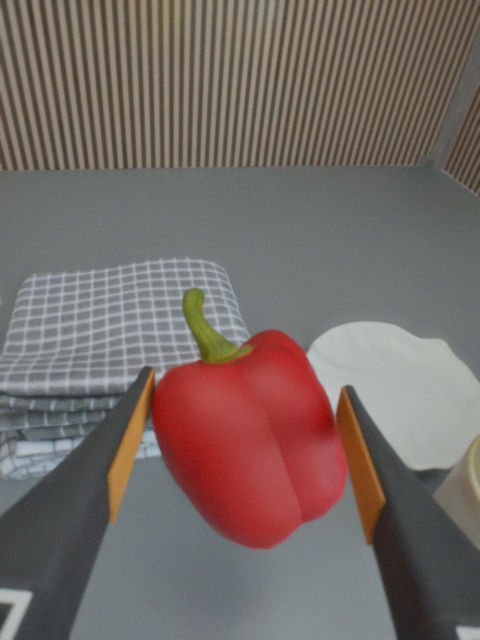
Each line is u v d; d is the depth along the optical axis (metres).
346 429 0.154
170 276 0.349
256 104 0.635
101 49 0.539
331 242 0.548
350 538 0.278
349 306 0.456
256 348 0.179
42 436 0.267
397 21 0.609
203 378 0.150
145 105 0.596
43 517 0.098
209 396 0.147
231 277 0.472
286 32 0.582
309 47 0.602
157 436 0.152
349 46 0.615
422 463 0.301
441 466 0.299
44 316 0.313
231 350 0.177
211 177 0.652
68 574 0.090
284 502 0.159
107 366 0.270
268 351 0.166
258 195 0.624
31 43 0.516
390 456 0.130
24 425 0.258
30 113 0.564
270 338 0.186
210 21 0.550
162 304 0.323
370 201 0.648
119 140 0.617
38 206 0.541
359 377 0.369
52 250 0.475
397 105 0.694
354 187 0.679
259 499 0.153
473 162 0.709
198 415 0.144
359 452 0.137
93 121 0.591
